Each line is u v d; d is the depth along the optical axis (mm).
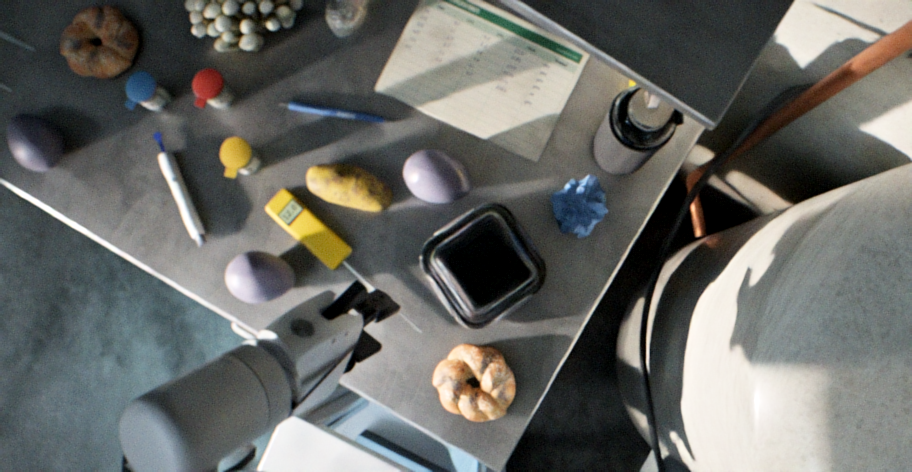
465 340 1134
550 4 674
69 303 1780
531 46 1101
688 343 1208
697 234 1814
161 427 646
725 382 1002
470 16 1079
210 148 1031
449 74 1083
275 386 745
